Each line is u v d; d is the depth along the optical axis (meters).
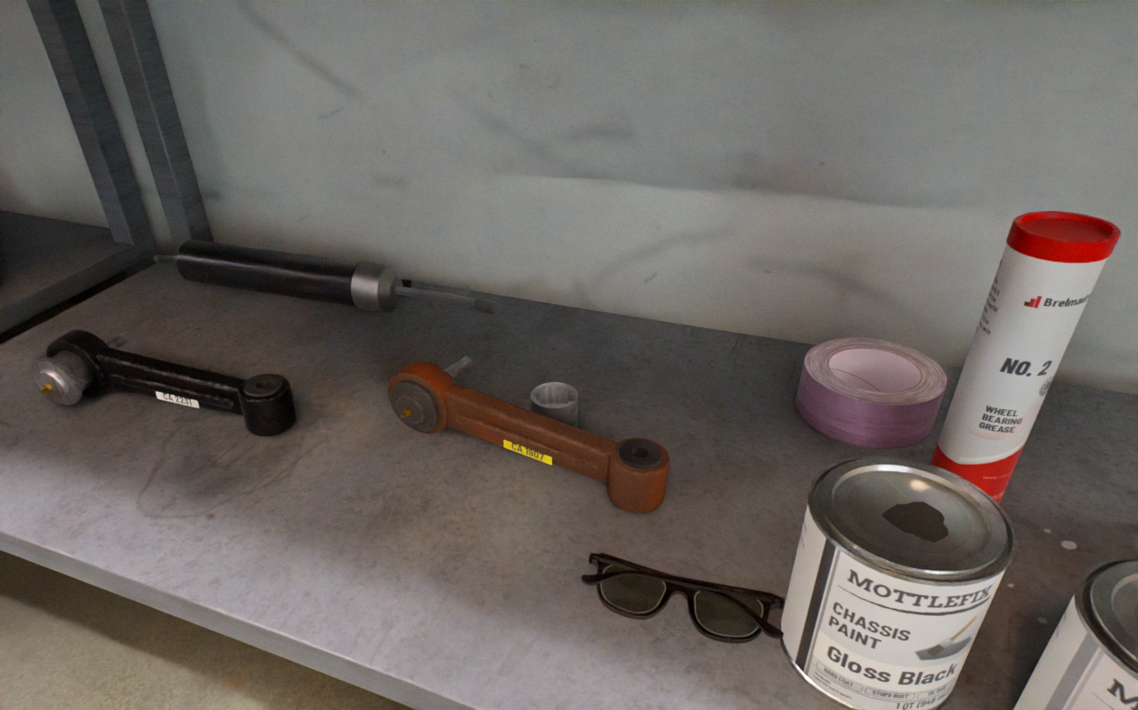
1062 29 0.685
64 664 0.794
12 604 0.864
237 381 0.767
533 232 0.994
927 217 0.800
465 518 0.652
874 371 0.769
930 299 0.841
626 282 0.977
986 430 0.587
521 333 0.912
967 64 0.721
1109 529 0.616
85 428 0.788
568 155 0.920
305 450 0.741
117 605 0.855
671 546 0.616
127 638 0.817
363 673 0.543
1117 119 0.703
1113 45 0.680
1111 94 0.696
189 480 0.712
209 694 0.756
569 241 0.979
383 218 1.081
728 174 0.857
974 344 0.578
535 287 1.037
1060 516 0.629
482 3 0.870
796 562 0.505
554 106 0.897
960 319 0.840
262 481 0.705
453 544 0.627
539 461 0.711
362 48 0.959
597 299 1.007
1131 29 0.672
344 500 0.678
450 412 0.725
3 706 0.758
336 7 0.945
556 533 0.633
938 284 0.830
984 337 0.564
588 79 0.865
